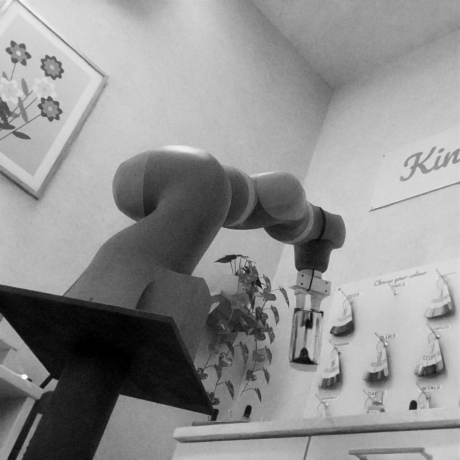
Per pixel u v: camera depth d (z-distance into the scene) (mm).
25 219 2280
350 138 3236
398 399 2120
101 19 2696
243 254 2914
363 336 2385
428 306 2256
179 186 1304
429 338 2174
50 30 2507
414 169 2747
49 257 2306
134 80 2736
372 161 3000
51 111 2430
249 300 2450
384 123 3108
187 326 1180
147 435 2398
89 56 2614
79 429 1090
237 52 3193
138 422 2386
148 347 1120
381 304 2414
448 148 2675
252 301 2476
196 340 1232
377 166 2952
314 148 3412
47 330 1190
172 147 1372
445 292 2206
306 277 2054
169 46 2909
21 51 2405
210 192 1312
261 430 1753
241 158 3044
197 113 2927
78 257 2380
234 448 1819
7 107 2318
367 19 3246
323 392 2362
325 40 3410
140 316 1042
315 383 2415
